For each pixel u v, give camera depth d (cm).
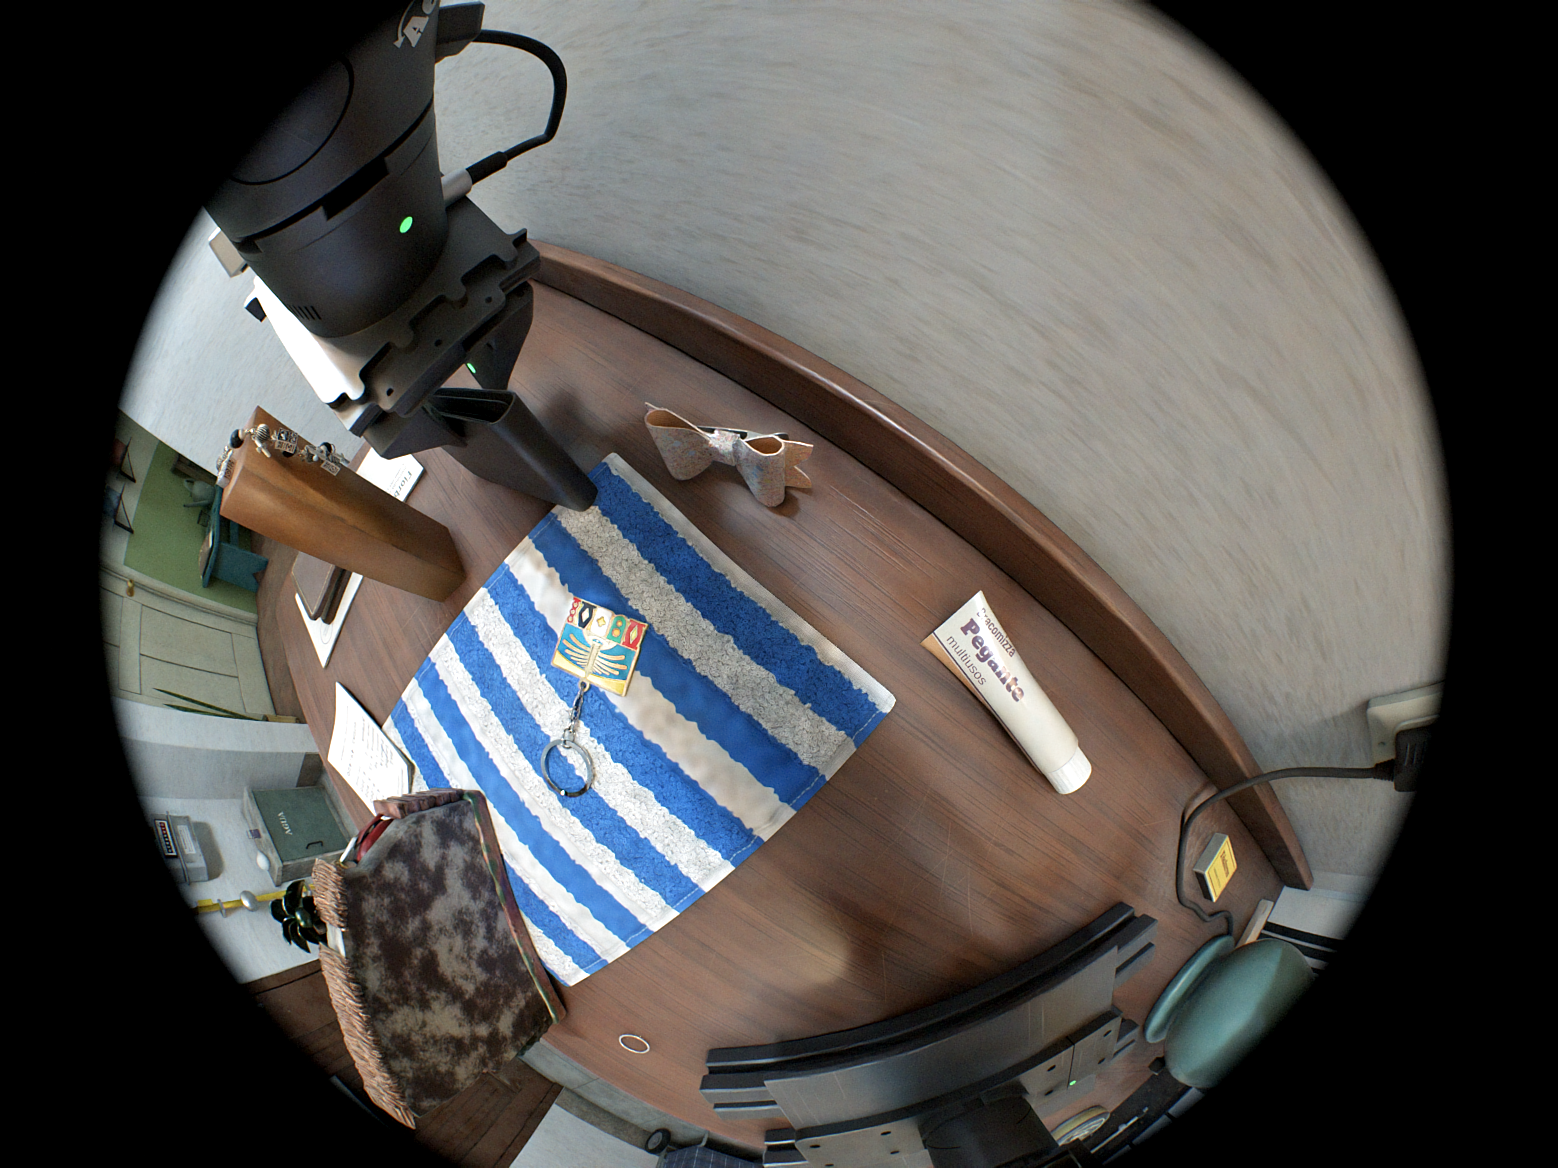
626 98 10.0
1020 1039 8.9
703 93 8.9
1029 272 9.6
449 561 19.9
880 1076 9.0
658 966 14.9
